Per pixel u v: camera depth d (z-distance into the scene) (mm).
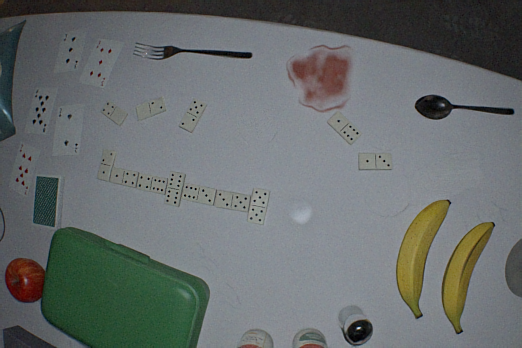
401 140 520
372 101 530
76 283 395
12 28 521
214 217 498
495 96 536
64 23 556
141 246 489
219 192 497
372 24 1367
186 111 517
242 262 488
